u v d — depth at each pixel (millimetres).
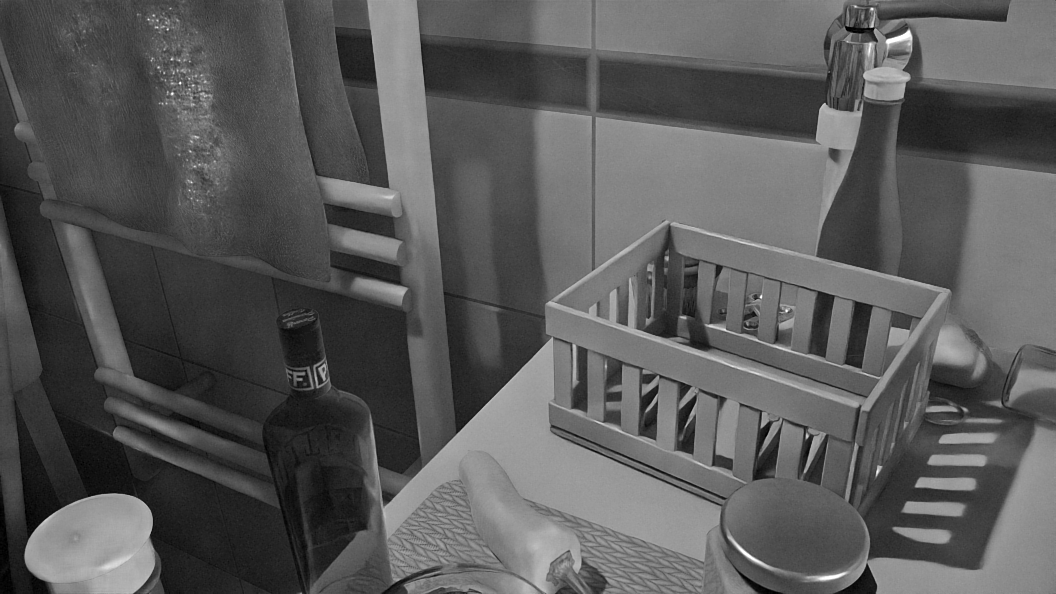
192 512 1324
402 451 1006
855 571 318
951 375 504
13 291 1198
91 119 806
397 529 429
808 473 441
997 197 576
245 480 1003
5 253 1175
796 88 609
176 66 715
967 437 481
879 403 376
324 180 730
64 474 1355
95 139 815
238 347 1077
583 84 689
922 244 613
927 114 575
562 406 484
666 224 543
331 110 726
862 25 521
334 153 748
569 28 674
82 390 1328
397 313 910
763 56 611
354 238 737
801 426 392
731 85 631
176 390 1093
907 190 602
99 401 1317
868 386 503
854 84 533
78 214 926
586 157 716
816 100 606
